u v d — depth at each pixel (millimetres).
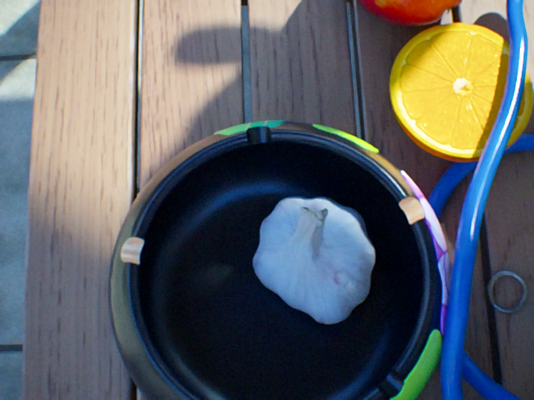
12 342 1151
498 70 427
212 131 457
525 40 422
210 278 420
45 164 451
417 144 424
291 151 420
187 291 418
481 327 424
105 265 434
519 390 414
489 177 385
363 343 410
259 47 472
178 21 477
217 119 459
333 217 380
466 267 360
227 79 466
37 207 443
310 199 391
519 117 418
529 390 414
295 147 416
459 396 362
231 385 403
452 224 441
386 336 409
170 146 454
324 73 467
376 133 456
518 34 423
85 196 445
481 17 478
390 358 402
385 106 461
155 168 450
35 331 423
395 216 415
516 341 422
